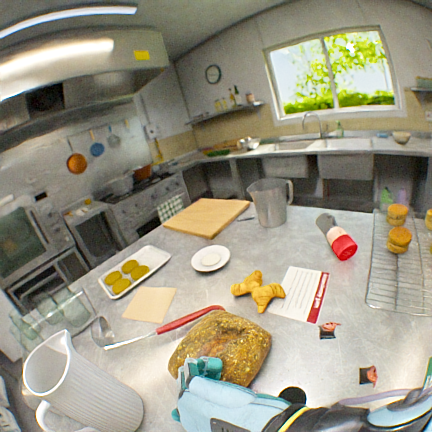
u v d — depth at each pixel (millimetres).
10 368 941
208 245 673
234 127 2636
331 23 1199
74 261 2060
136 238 1922
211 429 108
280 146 2162
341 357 236
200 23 1673
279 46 1742
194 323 399
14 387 734
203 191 3488
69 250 1487
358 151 1239
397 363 168
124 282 568
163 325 410
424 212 1004
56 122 1742
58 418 181
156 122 2676
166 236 815
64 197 1930
